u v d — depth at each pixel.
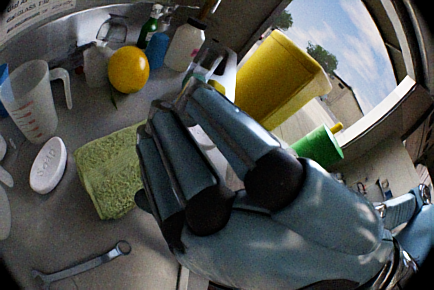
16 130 0.101
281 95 1.375
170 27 0.669
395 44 0.915
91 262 0.100
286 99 1.352
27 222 0.066
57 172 0.129
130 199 0.174
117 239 0.151
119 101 0.275
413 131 1.064
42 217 0.092
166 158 0.055
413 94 0.742
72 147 0.177
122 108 0.271
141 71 0.248
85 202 0.152
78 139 0.189
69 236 0.109
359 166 2.103
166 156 0.056
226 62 0.735
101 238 0.139
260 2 0.967
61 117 0.182
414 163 1.584
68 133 0.181
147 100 0.318
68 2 0.148
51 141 0.135
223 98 0.055
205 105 0.051
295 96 1.373
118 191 0.172
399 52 0.894
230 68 0.704
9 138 0.084
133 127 0.234
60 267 0.069
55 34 0.184
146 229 0.183
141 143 0.082
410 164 0.894
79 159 0.161
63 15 0.170
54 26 0.160
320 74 1.099
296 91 1.267
